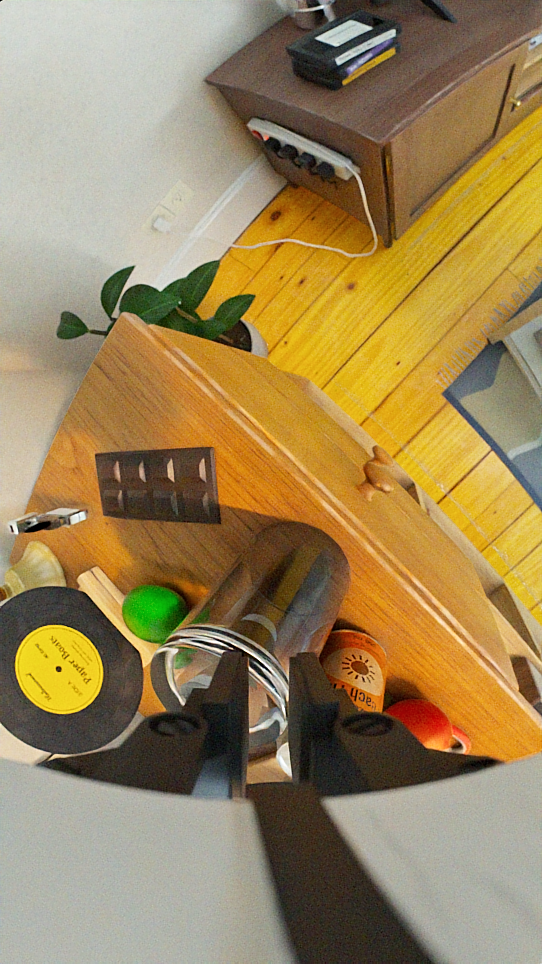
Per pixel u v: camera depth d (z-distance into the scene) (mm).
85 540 362
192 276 638
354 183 607
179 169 642
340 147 487
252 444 279
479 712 266
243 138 663
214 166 701
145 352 291
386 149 417
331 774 51
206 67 401
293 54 313
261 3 273
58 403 815
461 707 271
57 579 384
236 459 286
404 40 283
